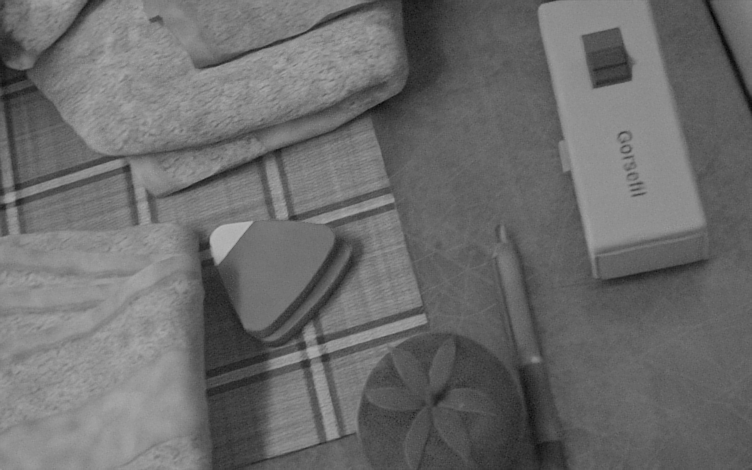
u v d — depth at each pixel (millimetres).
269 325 601
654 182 579
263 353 611
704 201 605
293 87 623
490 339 596
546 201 619
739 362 571
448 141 641
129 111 619
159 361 574
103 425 576
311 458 588
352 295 615
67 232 635
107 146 627
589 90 603
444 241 620
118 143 623
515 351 583
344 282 619
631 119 593
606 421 571
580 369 583
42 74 688
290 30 633
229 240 622
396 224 626
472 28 665
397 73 633
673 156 582
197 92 624
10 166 679
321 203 638
